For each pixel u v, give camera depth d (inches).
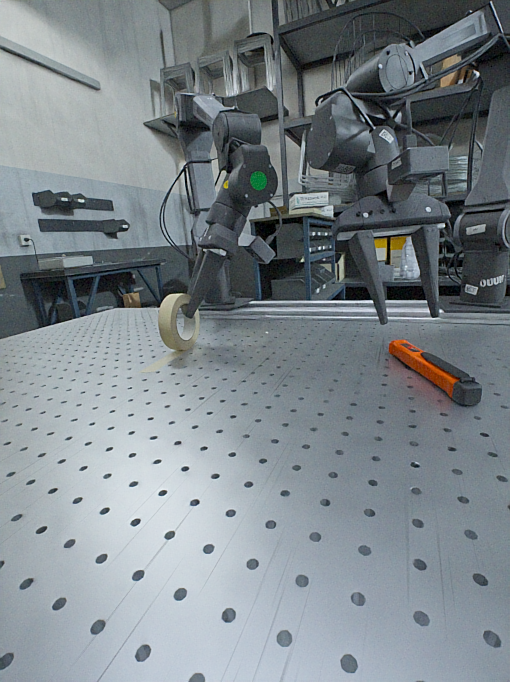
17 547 6.70
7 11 93.87
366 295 164.88
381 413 10.93
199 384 14.57
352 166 14.36
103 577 5.95
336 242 163.19
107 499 7.98
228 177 18.70
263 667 4.43
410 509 6.95
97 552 6.50
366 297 165.17
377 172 14.13
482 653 4.31
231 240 17.71
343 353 17.01
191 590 5.62
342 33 113.41
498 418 9.98
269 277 114.24
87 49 120.74
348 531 6.56
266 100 136.78
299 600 5.32
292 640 4.74
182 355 18.86
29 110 103.21
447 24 118.73
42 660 4.63
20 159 101.99
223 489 8.05
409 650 4.46
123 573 6.01
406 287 156.15
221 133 17.67
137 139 147.99
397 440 9.40
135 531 6.97
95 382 15.78
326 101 13.48
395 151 14.30
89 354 20.58
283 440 9.90
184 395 13.68
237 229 19.20
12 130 98.99
